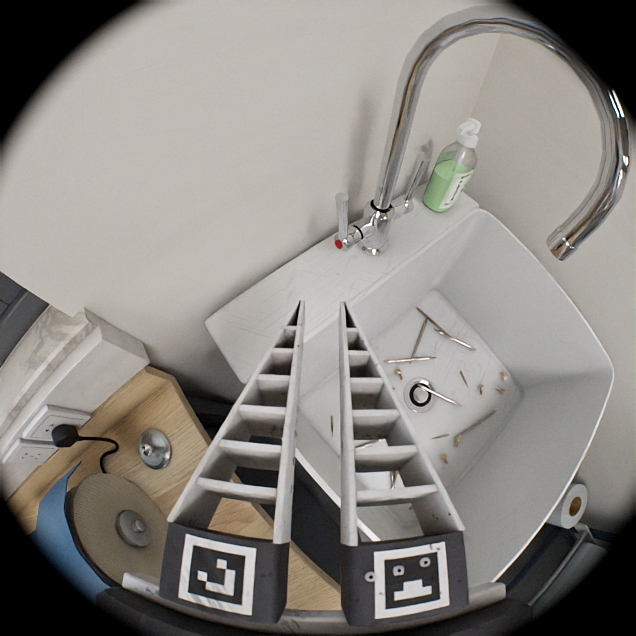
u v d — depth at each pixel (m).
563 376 0.457
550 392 0.496
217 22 0.092
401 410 0.076
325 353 0.451
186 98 0.134
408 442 0.071
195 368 0.484
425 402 0.605
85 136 0.100
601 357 0.342
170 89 0.119
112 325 0.249
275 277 0.375
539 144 0.309
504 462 0.445
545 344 0.475
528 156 0.346
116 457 0.315
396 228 0.415
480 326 0.645
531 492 0.304
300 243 0.410
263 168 0.246
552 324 0.436
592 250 0.331
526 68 0.218
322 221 0.400
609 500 0.441
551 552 0.728
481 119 0.373
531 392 0.569
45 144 0.079
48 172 0.095
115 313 0.243
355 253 0.393
